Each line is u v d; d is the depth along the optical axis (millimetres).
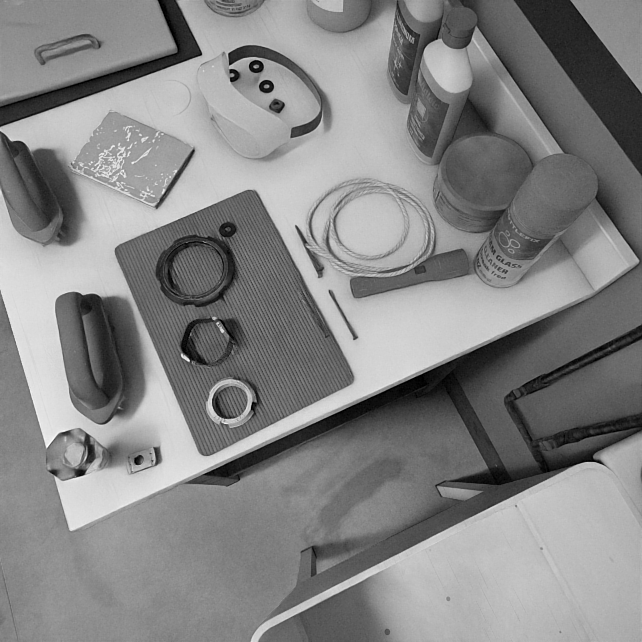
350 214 722
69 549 1424
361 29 821
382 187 735
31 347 664
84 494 611
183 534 1435
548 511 851
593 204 636
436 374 1268
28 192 649
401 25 680
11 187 639
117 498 609
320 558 1416
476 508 715
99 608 1382
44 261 700
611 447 673
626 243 620
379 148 755
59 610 1381
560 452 1027
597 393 826
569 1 577
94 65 774
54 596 1390
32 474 1484
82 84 783
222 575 1404
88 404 591
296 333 665
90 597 1389
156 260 696
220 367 652
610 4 532
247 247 702
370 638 875
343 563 879
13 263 700
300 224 718
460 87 608
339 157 750
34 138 759
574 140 651
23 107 770
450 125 667
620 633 790
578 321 794
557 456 1047
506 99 696
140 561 1415
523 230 556
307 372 650
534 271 696
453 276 675
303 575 1069
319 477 1480
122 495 610
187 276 689
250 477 1480
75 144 756
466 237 712
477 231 707
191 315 673
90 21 798
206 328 667
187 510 1454
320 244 709
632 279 654
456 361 1133
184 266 693
